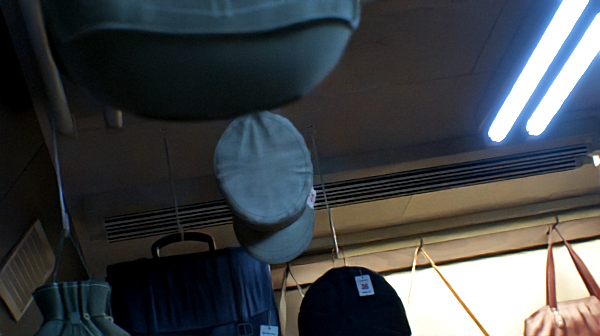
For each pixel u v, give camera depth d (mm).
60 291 1823
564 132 2712
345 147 2609
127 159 2427
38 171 2314
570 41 2196
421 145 2672
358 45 2132
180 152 2447
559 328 3068
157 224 2662
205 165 2545
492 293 3220
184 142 2400
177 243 3025
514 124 2560
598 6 2076
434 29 2130
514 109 2360
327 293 2282
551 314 3099
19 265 2494
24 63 1949
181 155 2464
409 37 2142
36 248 2534
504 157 2693
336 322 2252
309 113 2386
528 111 2501
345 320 2249
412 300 3195
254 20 632
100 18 616
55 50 659
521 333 3181
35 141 2209
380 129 2547
